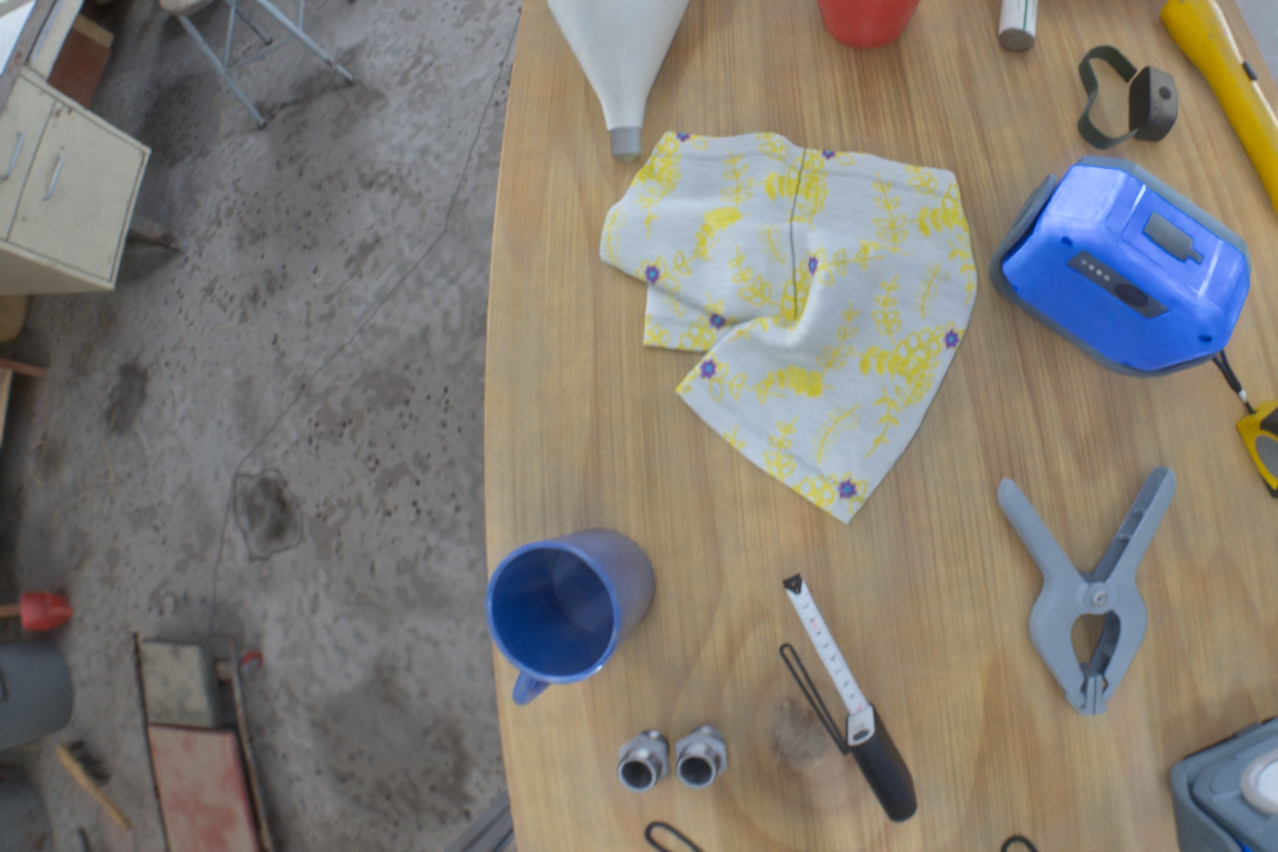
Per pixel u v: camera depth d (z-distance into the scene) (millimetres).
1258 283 460
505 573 301
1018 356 441
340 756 873
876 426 414
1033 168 501
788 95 527
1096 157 346
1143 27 564
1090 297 355
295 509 1093
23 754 686
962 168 501
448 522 1113
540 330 445
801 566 382
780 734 335
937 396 430
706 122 516
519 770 314
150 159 1451
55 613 833
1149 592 368
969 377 435
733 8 564
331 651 972
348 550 1069
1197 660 345
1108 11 570
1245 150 501
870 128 515
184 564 1003
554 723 331
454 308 1302
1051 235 334
